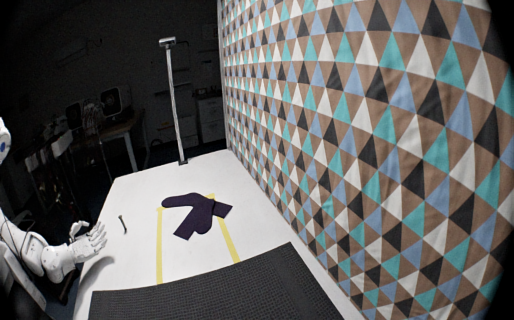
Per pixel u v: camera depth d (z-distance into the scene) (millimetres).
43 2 718
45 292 564
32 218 652
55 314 480
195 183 859
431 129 153
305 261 471
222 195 771
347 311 317
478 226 76
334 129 343
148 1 2296
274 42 476
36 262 173
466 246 92
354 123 291
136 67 2647
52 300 559
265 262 480
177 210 691
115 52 2353
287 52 432
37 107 1666
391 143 224
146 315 318
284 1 382
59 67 1752
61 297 601
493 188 56
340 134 330
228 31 818
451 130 121
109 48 2266
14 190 1083
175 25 2702
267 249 523
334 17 266
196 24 2860
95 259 428
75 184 1183
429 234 161
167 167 1014
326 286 391
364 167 285
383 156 242
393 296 217
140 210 683
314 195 445
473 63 67
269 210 676
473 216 87
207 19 2908
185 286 412
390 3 156
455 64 95
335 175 362
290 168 536
